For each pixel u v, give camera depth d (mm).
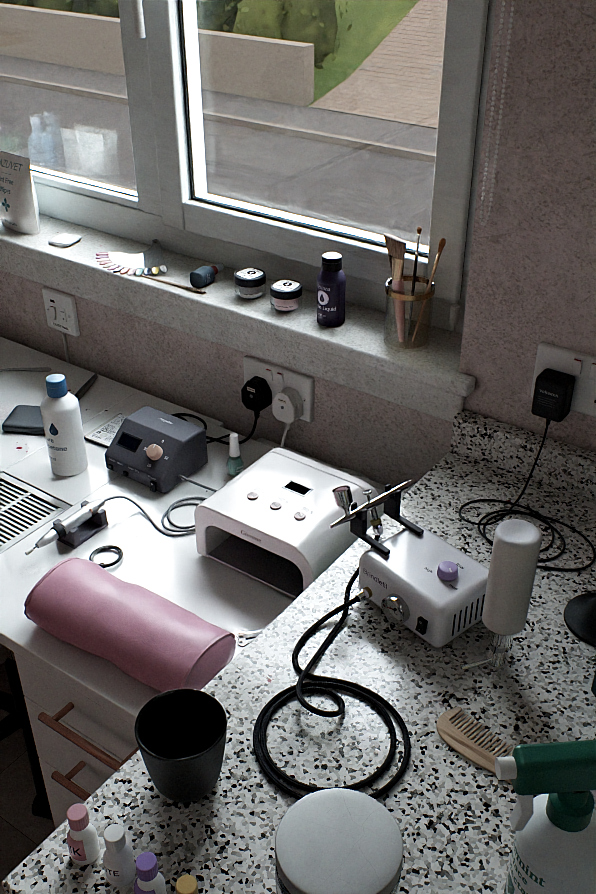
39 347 2018
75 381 1879
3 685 2216
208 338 1680
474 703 1030
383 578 1112
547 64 1134
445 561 1102
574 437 1347
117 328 1836
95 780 1363
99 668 1237
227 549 1424
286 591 1345
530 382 1348
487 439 1398
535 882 736
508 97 1180
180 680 1155
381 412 1538
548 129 1169
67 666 1240
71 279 1831
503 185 1237
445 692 1044
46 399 1542
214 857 877
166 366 1802
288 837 680
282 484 1406
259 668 1074
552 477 1361
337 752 976
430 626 1074
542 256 1250
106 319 1843
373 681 1057
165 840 892
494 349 1358
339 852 670
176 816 914
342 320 1537
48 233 1896
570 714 1017
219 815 915
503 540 967
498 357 1360
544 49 1128
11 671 1923
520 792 693
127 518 1505
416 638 1113
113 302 1788
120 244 1845
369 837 680
